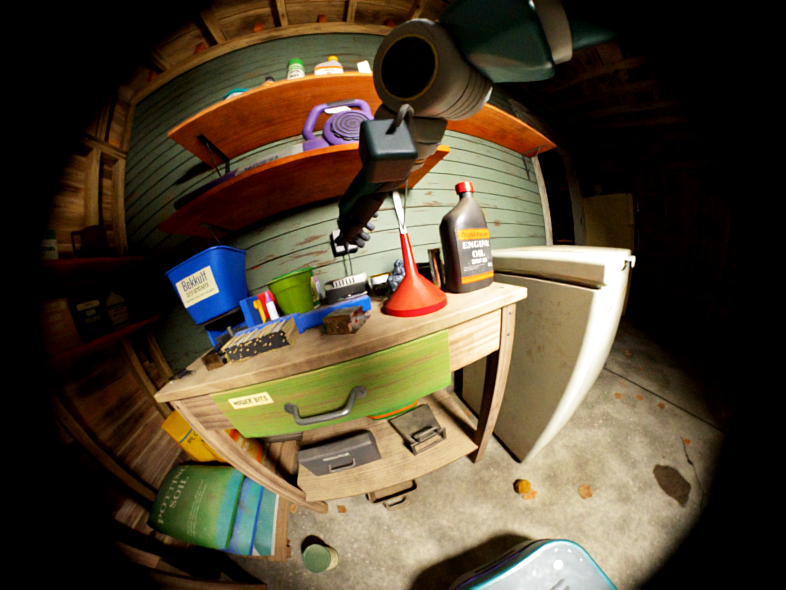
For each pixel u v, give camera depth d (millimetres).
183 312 432
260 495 314
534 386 398
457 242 278
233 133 225
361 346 209
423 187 628
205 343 509
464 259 288
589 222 1072
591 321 215
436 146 101
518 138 531
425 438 524
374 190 148
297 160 254
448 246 296
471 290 312
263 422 200
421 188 627
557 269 272
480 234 285
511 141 577
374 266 678
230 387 166
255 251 513
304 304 344
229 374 173
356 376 225
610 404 438
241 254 301
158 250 296
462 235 274
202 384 149
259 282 548
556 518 184
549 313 321
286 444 718
